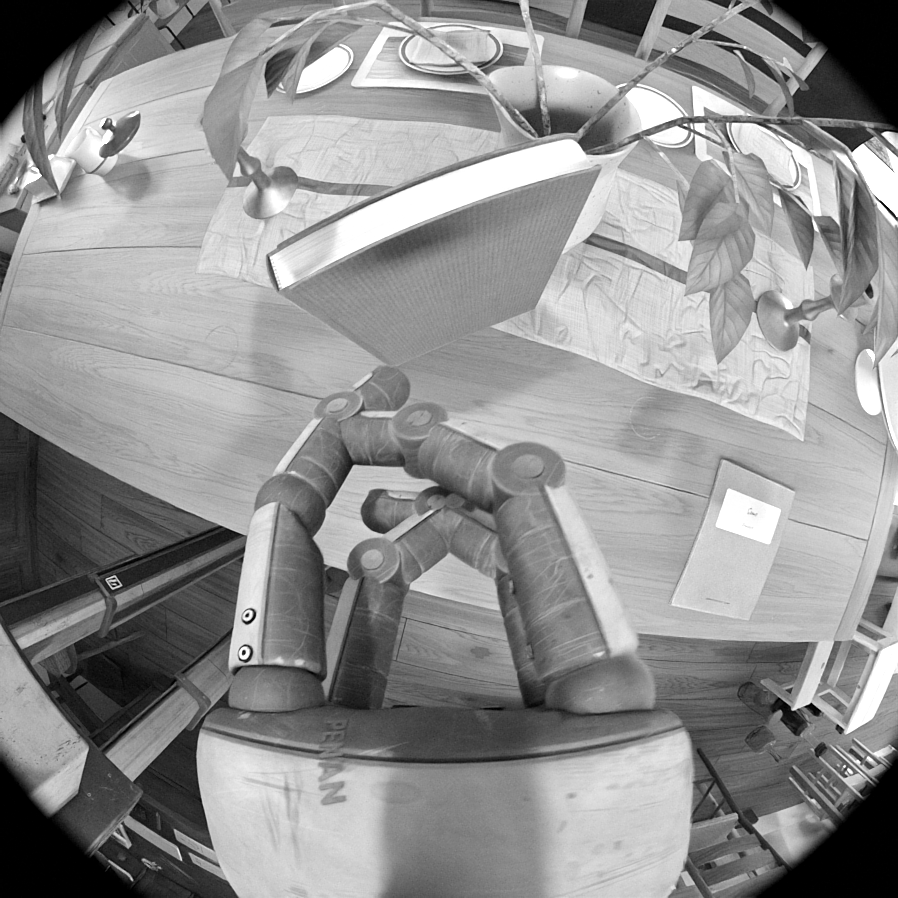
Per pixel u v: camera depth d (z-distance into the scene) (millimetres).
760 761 1155
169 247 442
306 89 407
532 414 423
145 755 318
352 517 436
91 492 1275
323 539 439
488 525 118
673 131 390
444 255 204
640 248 409
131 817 501
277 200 419
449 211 162
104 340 451
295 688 54
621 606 59
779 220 394
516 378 423
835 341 395
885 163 986
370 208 168
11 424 1074
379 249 170
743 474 407
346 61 404
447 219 166
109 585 500
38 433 466
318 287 181
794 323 368
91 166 401
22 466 1171
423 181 164
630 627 55
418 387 429
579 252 414
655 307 411
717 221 117
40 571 1324
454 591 433
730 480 409
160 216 441
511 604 99
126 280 447
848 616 402
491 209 169
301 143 425
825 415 400
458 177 163
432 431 97
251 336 437
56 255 457
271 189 410
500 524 80
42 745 130
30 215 463
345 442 104
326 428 104
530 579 66
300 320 433
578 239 336
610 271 413
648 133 176
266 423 439
